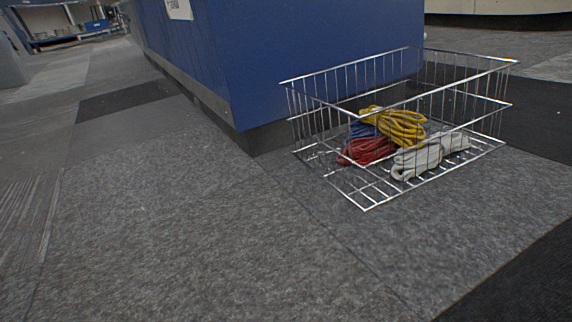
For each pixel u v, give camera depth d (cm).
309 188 73.0
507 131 82.3
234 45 75.7
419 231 56.7
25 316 53.1
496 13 178.4
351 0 86.0
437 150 72.3
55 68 339.3
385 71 100.4
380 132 87.3
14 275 62.1
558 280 44.6
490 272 47.1
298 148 91.2
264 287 51.1
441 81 122.2
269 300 48.8
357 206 65.0
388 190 68.1
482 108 96.4
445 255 51.3
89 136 127.0
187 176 86.4
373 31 92.9
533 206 57.5
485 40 168.7
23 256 66.7
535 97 97.9
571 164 66.6
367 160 77.5
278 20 78.6
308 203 68.2
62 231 72.5
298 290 49.6
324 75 90.3
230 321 46.6
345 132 94.6
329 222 62.0
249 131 86.5
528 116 87.8
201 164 91.3
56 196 87.5
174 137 112.3
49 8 726.5
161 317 48.8
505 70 123.2
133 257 61.6
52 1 535.5
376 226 59.3
